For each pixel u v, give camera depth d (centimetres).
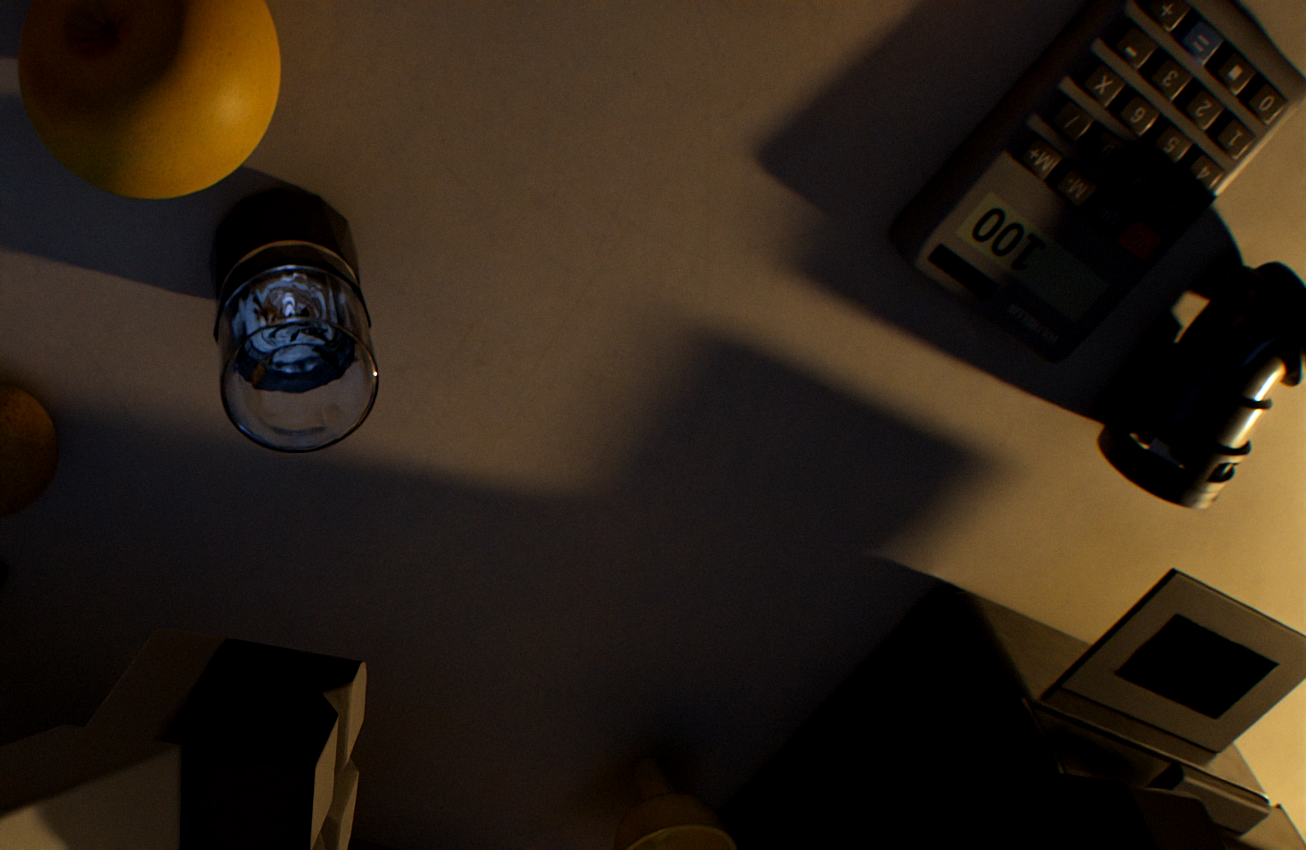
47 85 43.1
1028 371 58.4
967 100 50.0
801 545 65.3
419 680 71.4
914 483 62.7
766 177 52.5
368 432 61.0
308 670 9.6
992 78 49.3
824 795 70.6
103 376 58.9
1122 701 63.5
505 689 71.9
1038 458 61.6
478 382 59.2
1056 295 53.7
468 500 63.5
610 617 68.5
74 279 55.7
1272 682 62.6
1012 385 58.9
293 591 67.2
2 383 59.1
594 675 71.2
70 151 44.5
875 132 51.0
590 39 48.9
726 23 48.3
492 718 73.3
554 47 49.1
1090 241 52.1
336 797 10.1
